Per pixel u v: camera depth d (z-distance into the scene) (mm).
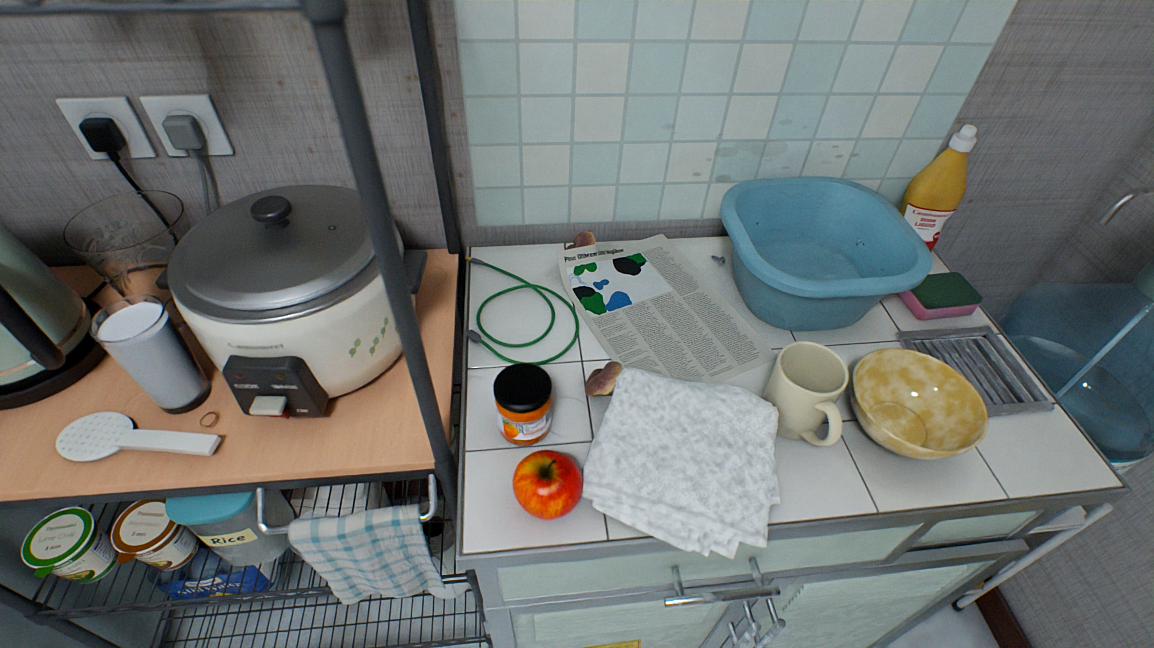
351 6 679
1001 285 1180
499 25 713
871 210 859
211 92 731
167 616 1238
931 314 839
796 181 876
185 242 645
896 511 641
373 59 726
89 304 787
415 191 870
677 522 604
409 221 907
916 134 894
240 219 651
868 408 720
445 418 704
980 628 1325
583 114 810
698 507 607
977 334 828
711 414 673
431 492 678
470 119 797
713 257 926
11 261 642
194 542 915
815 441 660
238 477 642
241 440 672
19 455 648
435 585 826
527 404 626
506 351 781
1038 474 677
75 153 767
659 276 895
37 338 621
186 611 1292
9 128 733
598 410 720
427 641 1156
